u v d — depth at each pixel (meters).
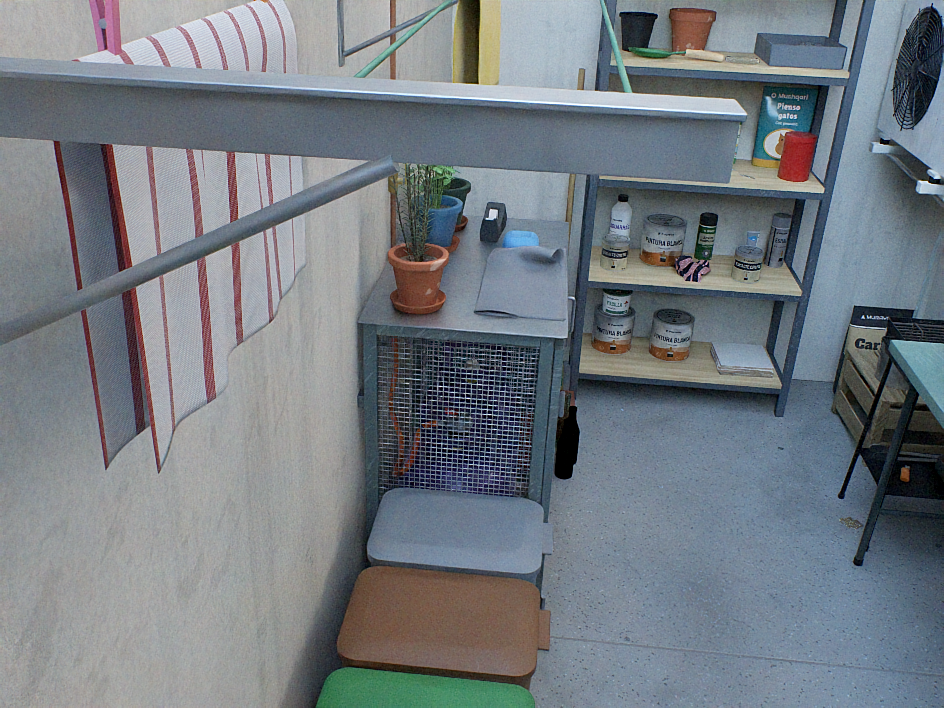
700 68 2.942
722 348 3.580
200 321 0.658
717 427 3.388
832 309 3.609
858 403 3.515
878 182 3.372
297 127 0.409
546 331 1.933
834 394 3.653
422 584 1.753
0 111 0.419
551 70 3.309
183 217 0.612
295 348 1.483
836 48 2.913
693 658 2.349
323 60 1.518
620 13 3.088
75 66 0.410
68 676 0.807
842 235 3.473
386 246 2.265
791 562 2.708
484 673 1.582
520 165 0.407
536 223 2.566
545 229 2.523
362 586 1.746
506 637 1.637
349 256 1.841
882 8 3.112
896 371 3.120
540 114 0.396
